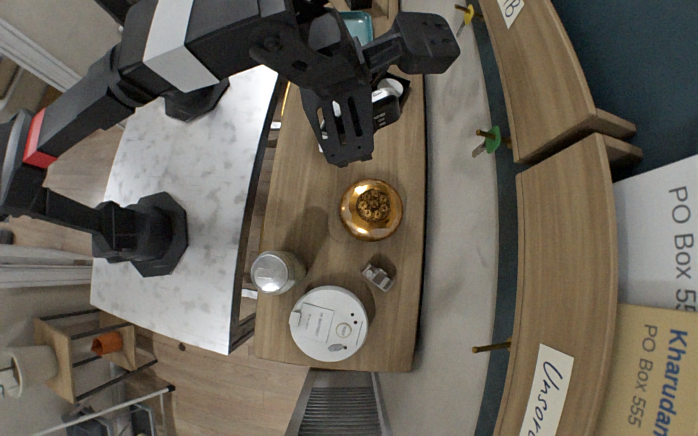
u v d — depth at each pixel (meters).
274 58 0.122
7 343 0.454
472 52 0.297
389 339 0.426
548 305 0.099
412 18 0.157
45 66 0.555
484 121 0.275
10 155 0.103
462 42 0.329
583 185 0.084
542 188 0.113
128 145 0.547
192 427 1.043
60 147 0.118
